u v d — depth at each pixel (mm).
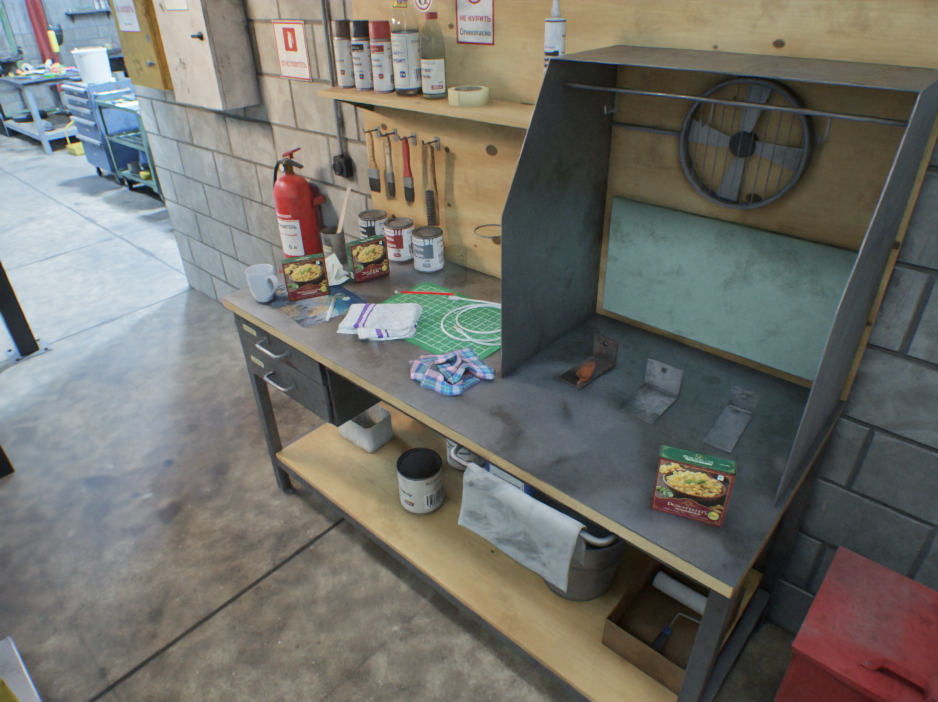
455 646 1840
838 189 1246
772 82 1220
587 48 1491
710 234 1455
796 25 1177
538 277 1507
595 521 1174
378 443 2298
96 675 1778
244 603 1985
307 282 1912
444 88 1740
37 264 4461
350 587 2029
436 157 1991
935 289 1219
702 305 1545
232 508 2345
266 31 2372
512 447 1316
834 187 1249
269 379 1921
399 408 1498
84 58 5684
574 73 1340
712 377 1512
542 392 1481
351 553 2149
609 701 1489
